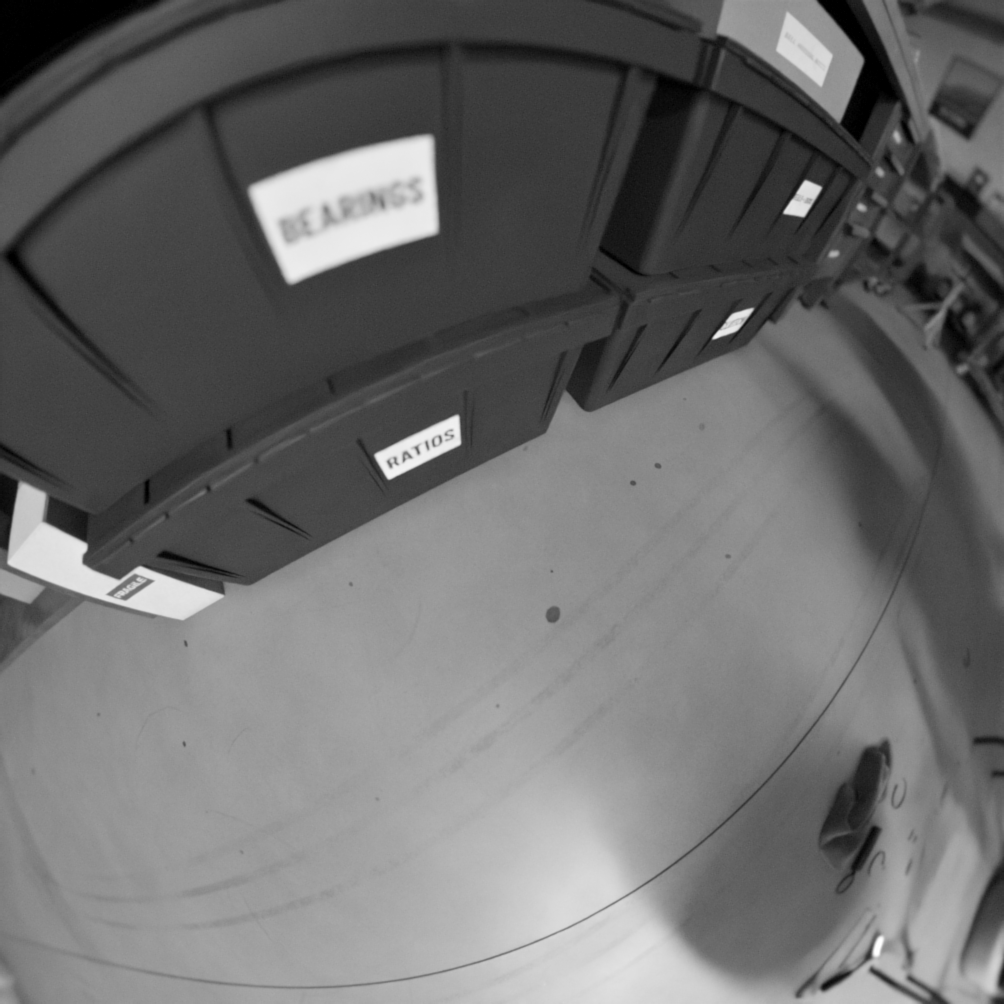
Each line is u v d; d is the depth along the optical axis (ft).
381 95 0.360
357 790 1.192
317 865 0.984
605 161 0.655
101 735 1.036
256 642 1.454
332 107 0.343
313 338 0.777
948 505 1.888
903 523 1.796
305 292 0.656
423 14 0.219
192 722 1.224
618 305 1.160
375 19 0.203
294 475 1.088
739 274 1.325
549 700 1.408
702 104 0.531
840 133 0.567
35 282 0.200
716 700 1.380
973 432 2.530
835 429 2.158
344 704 1.365
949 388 2.925
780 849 0.948
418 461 1.490
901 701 1.210
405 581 1.629
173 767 1.084
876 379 2.565
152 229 0.331
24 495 0.564
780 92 0.430
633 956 0.740
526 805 1.196
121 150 0.165
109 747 1.017
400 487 1.608
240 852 0.937
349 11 0.174
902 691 1.240
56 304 0.268
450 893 0.979
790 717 1.301
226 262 0.487
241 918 0.704
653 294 1.192
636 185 0.932
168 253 0.390
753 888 0.854
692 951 0.695
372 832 1.104
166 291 0.445
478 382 1.150
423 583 1.628
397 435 1.245
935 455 2.166
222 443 0.830
